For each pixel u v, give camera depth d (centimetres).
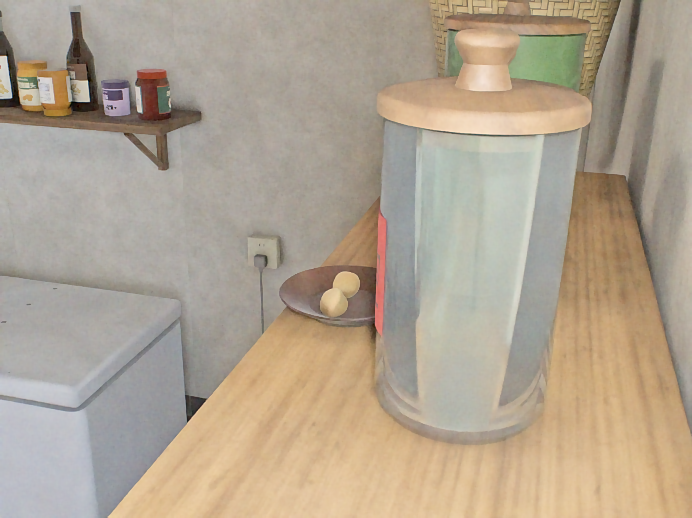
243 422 35.8
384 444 34.3
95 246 233.5
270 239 212.7
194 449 33.7
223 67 202.6
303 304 46.6
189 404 245.5
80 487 180.8
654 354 42.8
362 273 50.4
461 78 31.9
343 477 32.1
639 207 68.1
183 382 223.7
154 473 32.1
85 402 177.0
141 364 198.0
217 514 29.8
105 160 222.1
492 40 30.4
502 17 62.4
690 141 46.7
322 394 38.2
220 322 231.0
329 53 193.7
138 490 31.1
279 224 214.2
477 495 31.1
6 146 229.5
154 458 211.2
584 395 38.6
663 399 38.3
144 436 204.1
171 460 33.0
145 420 203.6
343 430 35.3
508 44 30.6
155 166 218.4
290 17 193.2
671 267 48.2
